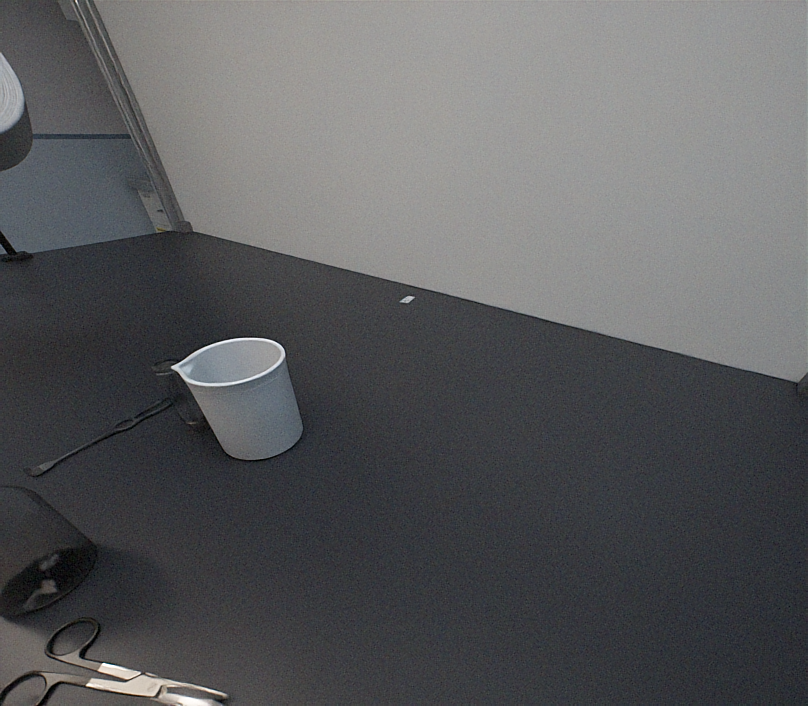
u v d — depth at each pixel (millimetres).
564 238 601
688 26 416
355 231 870
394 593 292
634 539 327
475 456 413
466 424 457
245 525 345
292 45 717
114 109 1486
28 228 1429
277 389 376
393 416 472
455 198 678
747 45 399
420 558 316
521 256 661
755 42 396
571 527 338
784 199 437
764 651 261
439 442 432
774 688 245
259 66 789
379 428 454
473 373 550
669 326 576
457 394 508
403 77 622
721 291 515
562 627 272
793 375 516
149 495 375
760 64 400
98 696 246
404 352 604
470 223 686
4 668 261
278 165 909
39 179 1404
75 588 301
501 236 663
